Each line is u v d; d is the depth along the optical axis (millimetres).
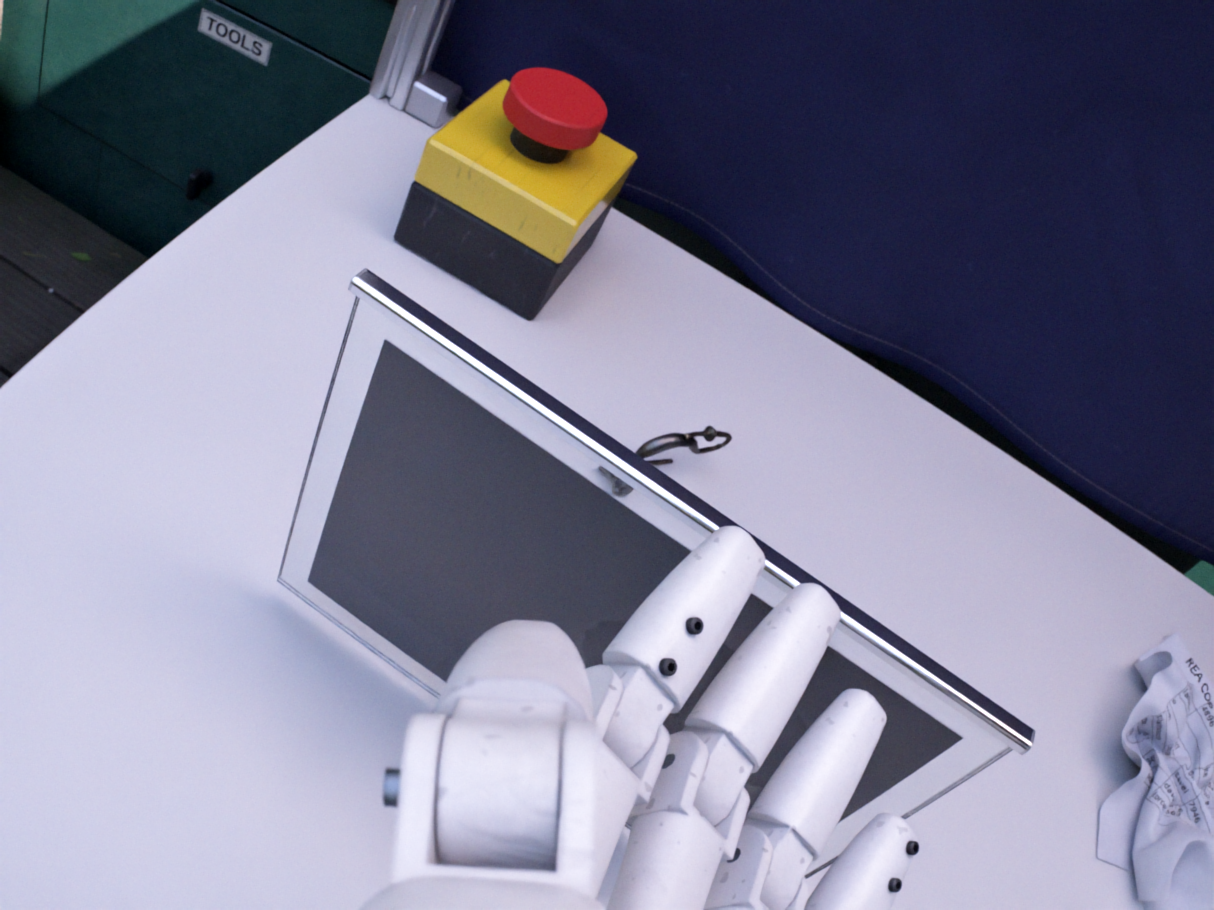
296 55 1135
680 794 153
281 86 1169
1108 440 497
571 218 396
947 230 461
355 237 423
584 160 423
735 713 164
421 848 71
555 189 403
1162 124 402
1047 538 488
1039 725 411
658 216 680
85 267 1335
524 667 89
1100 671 446
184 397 343
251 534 323
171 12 1145
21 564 283
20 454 303
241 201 409
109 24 1184
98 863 244
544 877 70
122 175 1349
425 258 431
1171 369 460
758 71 454
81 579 289
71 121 1311
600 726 144
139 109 1259
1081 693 432
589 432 219
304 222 416
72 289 1304
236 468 335
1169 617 493
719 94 466
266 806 274
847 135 450
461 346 219
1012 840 369
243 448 341
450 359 220
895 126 435
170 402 339
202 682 288
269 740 286
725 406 450
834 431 469
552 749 76
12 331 1225
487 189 398
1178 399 469
